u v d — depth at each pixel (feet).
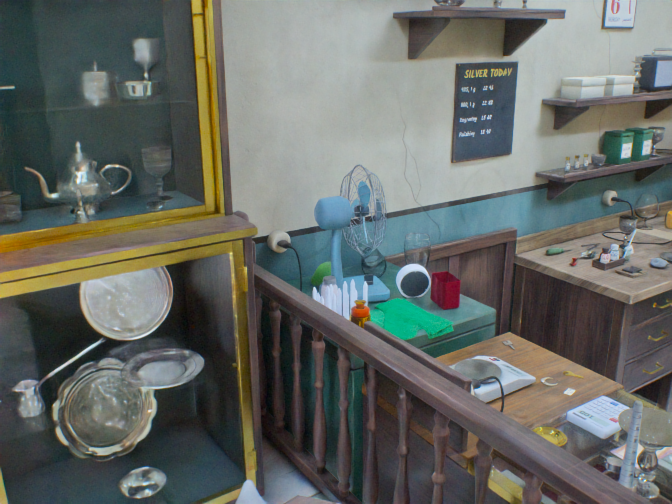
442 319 6.074
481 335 6.292
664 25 9.757
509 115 8.362
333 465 6.077
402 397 4.554
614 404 4.956
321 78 6.751
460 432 4.432
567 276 8.423
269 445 7.010
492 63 7.968
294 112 6.681
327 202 6.216
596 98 8.415
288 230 7.011
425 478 4.873
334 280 6.140
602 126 9.549
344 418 5.353
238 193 6.569
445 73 7.647
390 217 7.752
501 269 9.054
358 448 5.762
